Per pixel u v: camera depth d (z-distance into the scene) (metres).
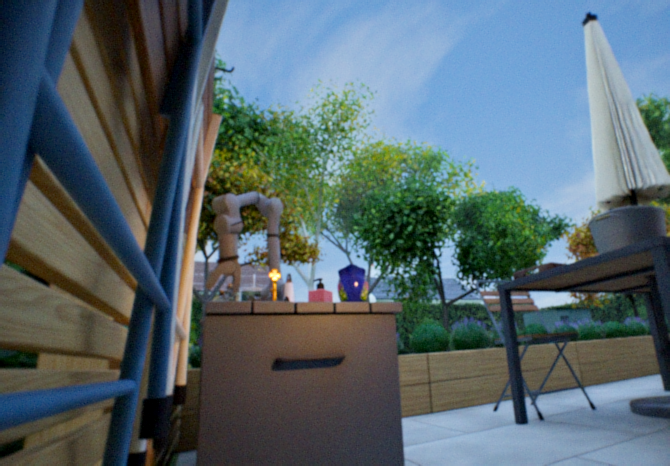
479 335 2.971
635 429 1.576
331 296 1.559
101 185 0.146
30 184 0.228
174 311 0.471
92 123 0.330
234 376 0.896
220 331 0.906
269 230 1.459
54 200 0.287
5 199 0.075
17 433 0.227
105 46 0.357
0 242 0.074
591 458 1.232
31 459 0.249
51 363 0.491
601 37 2.370
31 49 0.082
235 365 0.903
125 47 0.429
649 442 1.362
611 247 1.584
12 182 0.077
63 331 0.291
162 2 0.378
